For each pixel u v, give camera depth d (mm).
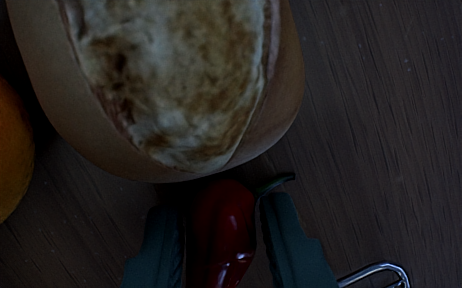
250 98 108
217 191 147
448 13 158
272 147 170
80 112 102
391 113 170
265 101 113
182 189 172
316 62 159
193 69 95
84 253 177
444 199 189
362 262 196
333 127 170
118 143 109
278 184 171
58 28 90
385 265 162
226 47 96
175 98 100
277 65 109
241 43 98
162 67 94
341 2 152
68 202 168
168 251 130
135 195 170
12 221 168
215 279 139
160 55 92
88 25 92
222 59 96
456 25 160
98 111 101
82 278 182
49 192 165
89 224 173
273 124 123
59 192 166
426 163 181
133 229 176
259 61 104
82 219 171
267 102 113
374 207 186
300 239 128
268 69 108
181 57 93
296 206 180
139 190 170
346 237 189
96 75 97
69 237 174
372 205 185
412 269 202
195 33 92
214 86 100
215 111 105
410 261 200
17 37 101
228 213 138
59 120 109
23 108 126
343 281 163
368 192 182
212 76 97
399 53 162
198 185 172
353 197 182
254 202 154
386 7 155
